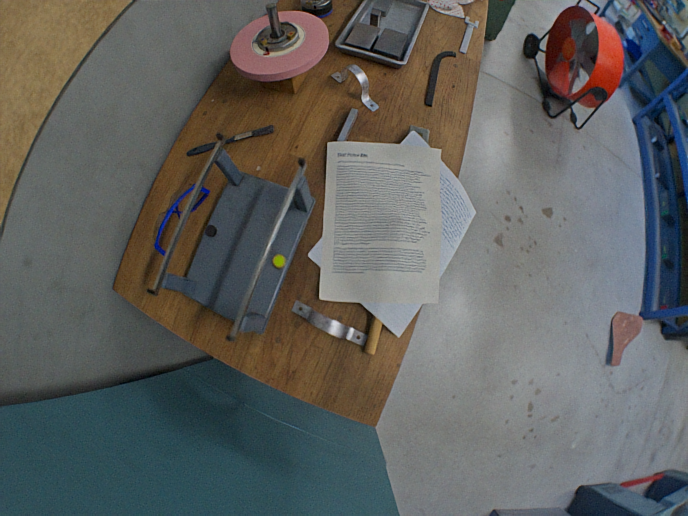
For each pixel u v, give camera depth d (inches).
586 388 47.96
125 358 24.39
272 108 23.18
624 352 49.14
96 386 19.79
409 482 45.33
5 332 9.11
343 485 22.91
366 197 20.91
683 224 48.91
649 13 38.78
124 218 20.45
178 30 17.36
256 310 18.67
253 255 19.41
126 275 20.23
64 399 13.26
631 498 25.75
